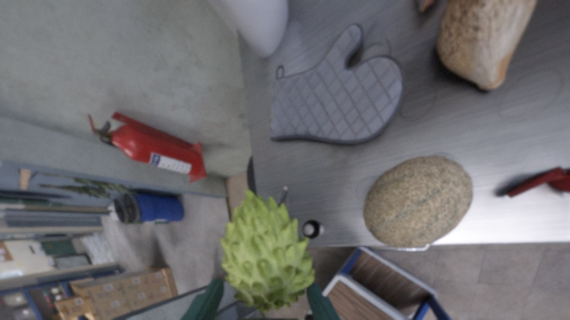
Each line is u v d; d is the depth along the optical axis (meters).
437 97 0.279
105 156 0.950
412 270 1.071
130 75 0.560
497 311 0.923
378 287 1.062
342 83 0.316
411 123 0.303
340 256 1.283
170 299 1.368
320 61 0.331
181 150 0.908
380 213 0.253
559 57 0.217
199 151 0.997
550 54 0.220
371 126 0.312
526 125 0.244
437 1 0.253
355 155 0.359
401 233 0.250
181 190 1.348
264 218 0.133
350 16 0.304
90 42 0.460
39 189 1.555
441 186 0.208
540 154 0.244
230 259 0.139
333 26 0.320
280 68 0.385
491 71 0.228
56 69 0.523
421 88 0.285
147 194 1.871
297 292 0.167
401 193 0.227
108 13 0.405
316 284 0.166
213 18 0.430
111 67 0.530
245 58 0.419
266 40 0.360
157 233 2.695
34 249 4.817
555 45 0.217
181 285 2.778
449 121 0.279
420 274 1.056
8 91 0.582
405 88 0.294
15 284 3.064
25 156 0.739
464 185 0.209
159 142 0.817
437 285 1.027
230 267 0.138
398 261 1.097
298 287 0.151
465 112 0.268
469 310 0.983
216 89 0.639
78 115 0.713
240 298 0.152
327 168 0.394
